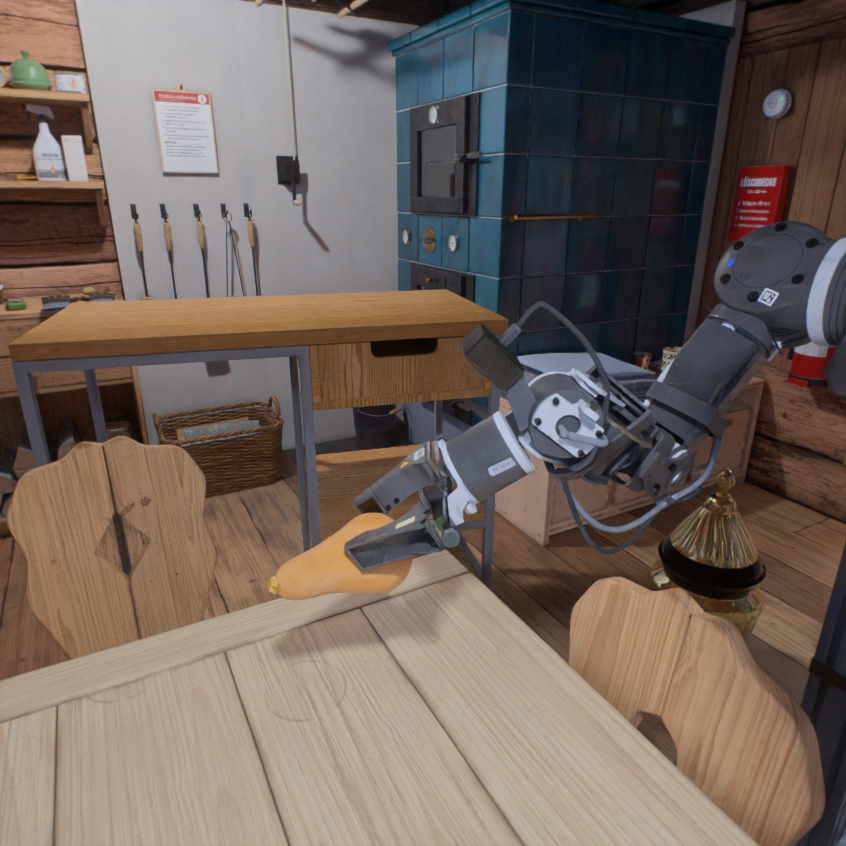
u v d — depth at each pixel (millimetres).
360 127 2899
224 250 2779
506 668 690
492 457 473
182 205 2643
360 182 2978
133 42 2389
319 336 1342
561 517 2358
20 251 2467
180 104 2513
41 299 2458
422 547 461
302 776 561
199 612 1104
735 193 2630
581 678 676
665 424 657
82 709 634
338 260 3045
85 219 2536
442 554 908
